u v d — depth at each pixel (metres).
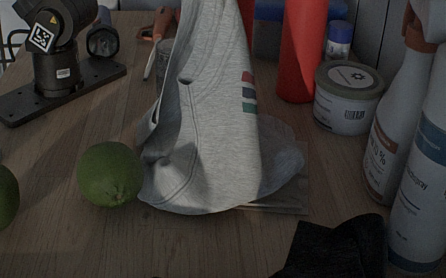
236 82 0.473
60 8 0.577
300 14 0.606
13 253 0.434
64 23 0.589
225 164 0.486
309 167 0.554
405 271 0.418
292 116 0.643
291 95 0.667
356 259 0.413
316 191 0.519
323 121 0.615
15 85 0.697
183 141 0.520
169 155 0.509
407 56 0.444
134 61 0.766
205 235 0.464
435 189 0.369
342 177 0.540
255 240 0.459
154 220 0.479
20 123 0.608
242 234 0.466
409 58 0.442
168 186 0.473
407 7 0.460
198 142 0.511
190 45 0.526
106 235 0.460
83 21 0.608
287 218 0.485
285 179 0.500
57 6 0.577
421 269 0.412
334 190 0.521
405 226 0.403
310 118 0.641
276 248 0.451
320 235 0.462
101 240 0.454
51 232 0.459
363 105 0.584
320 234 0.463
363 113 0.591
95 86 0.687
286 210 0.490
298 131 0.614
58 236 0.456
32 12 0.592
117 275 0.420
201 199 0.476
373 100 0.586
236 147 0.473
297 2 0.601
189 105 0.505
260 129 0.575
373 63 0.760
